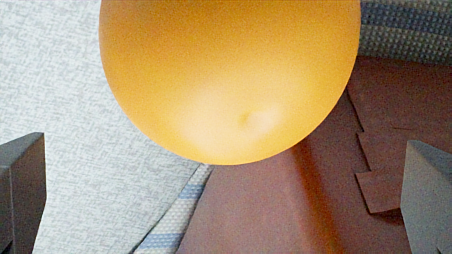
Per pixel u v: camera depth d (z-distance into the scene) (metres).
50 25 0.250
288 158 0.243
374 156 0.244
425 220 0.155
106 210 0.297
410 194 0.162
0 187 0.142
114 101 0.270
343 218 0.230
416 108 0.258
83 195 0.291
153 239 0.307
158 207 0.301
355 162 0.242
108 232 0.303
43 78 0.261
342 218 0.230
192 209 0.303
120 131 0.278
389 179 0.238
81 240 0.303
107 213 0.298
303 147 0.243
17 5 0.245
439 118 0.258
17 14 0.246
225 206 0.272
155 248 0.310
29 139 0.159
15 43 0.252
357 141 0.247
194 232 0.288
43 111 0.268
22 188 0.153
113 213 0.299
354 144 0.246
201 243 0.282
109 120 0.274
